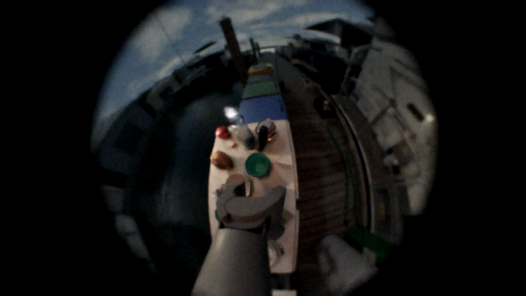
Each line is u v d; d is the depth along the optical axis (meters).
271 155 0.455
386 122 0.568
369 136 1.016
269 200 0.106
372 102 0.813
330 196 0.834
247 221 0.074
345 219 0.548
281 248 0.195
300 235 0.644
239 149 0.502
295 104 1.719
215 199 0.378
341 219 0.585
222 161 0.408
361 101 1.166
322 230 0.597
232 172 0.444
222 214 0.069
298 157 1.209
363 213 0.414
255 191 0.382
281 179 0.391
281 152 0.453
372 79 0.668
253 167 0.424
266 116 0.745
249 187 0.359
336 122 1.350
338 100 1.622
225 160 0.415
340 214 0.636
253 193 0.378
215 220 0.311
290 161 0.424
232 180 0.394
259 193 0.375
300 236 0.636
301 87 2.032
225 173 0.447
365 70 0.731
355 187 0.725
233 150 0.506
